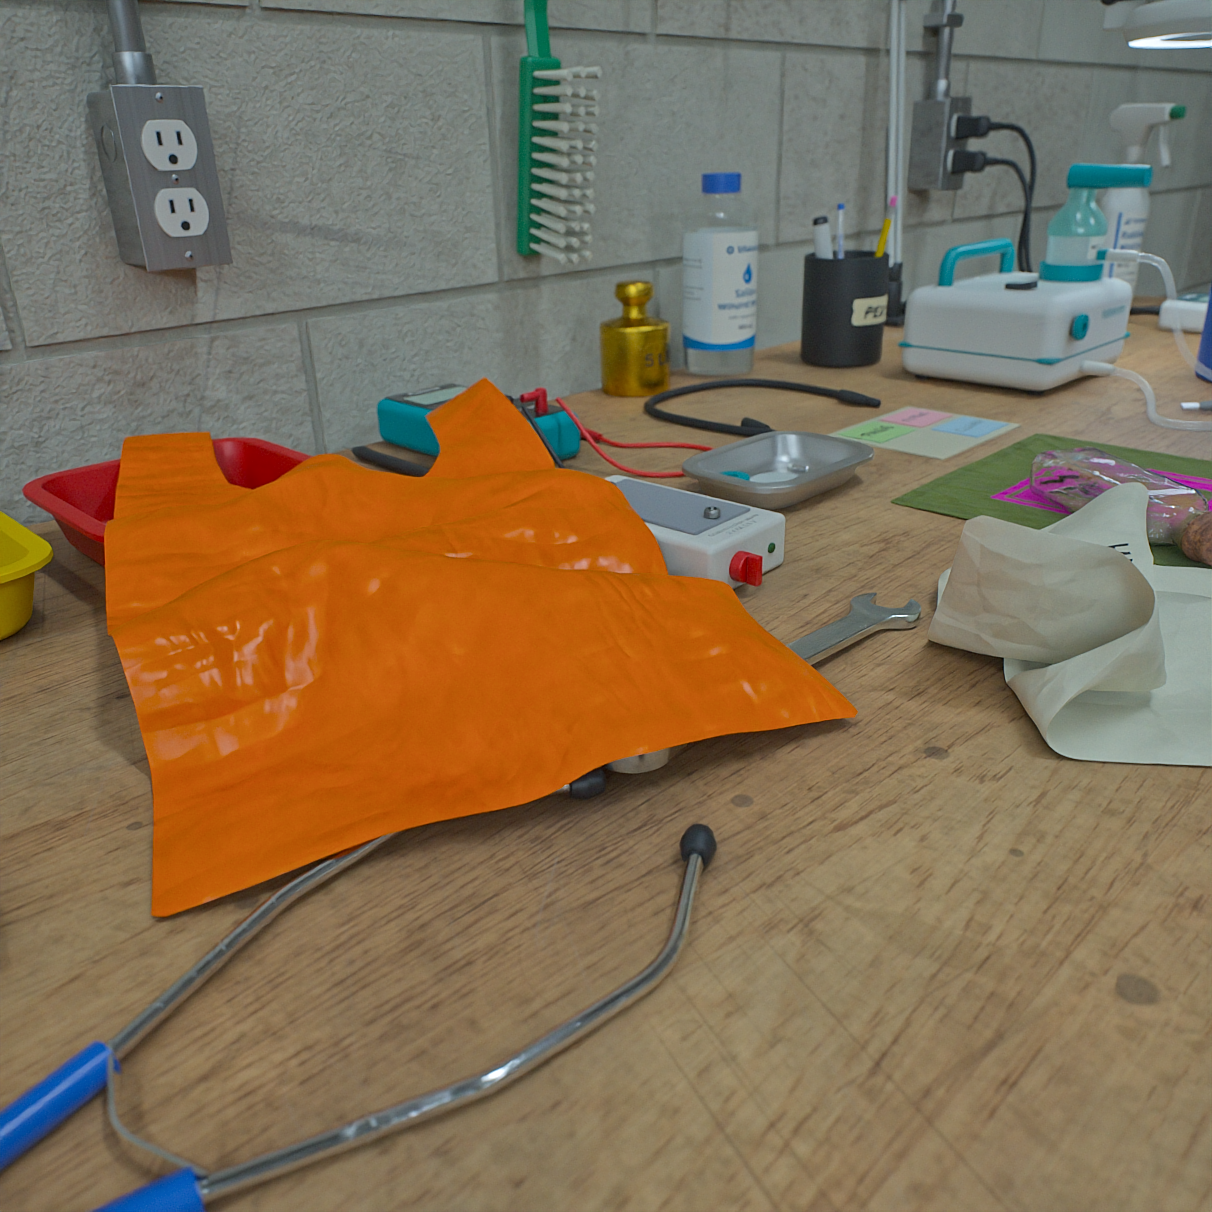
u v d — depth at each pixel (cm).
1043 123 152.5
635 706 37.4
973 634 43.6
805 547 58.7
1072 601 39.6
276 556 45.0
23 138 62.8
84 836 35.6
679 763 38.7
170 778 38.2
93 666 47.5
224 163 71.5
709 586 46.0
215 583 43.3
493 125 86.4
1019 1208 22.3
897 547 58.3
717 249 95.6
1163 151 128.8
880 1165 23.4
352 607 42.6
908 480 69.6
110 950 30.4
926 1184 22.9
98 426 70.5
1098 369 90.6
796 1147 23.8
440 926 31.0
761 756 39.0
